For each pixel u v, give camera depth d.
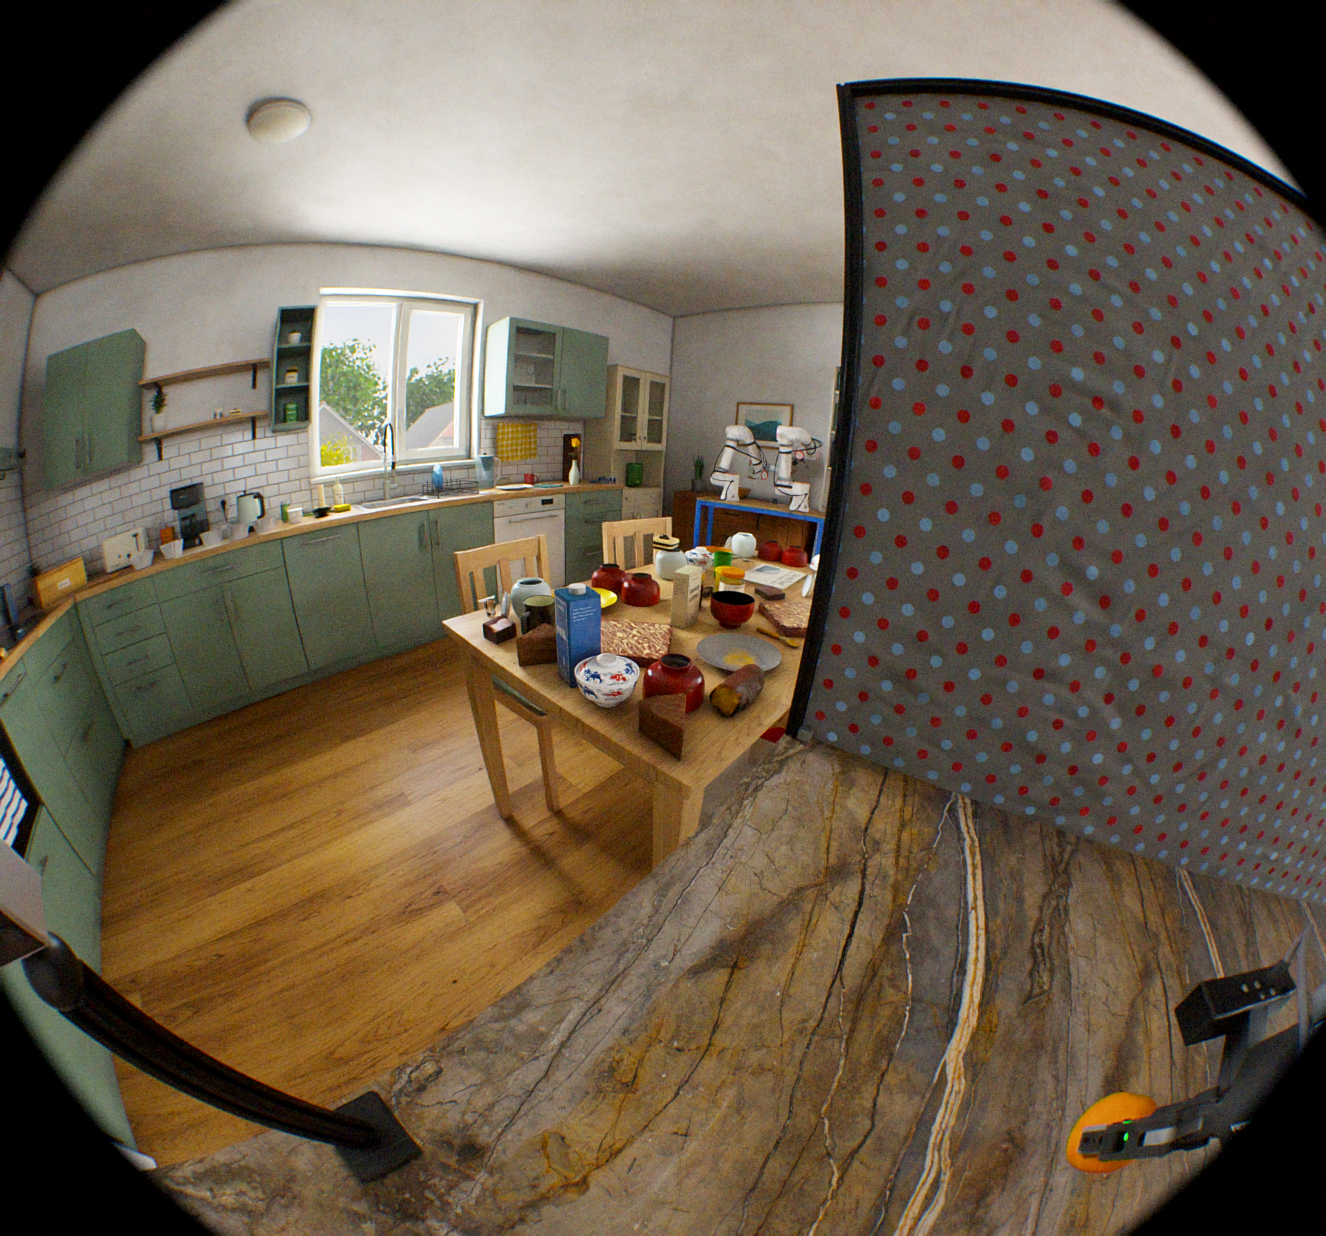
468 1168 0.103
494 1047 0.204
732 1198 0.103
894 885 0.367
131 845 0.616
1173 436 0.218
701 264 2.576
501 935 0.958
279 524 1.757
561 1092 0.180
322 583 1.863
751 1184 0.113
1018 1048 0.163
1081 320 0.248
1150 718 0.298
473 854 1.210
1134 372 0.228
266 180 0.622
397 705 1.914
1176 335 0.169
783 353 3.434
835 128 0.880
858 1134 0.139
